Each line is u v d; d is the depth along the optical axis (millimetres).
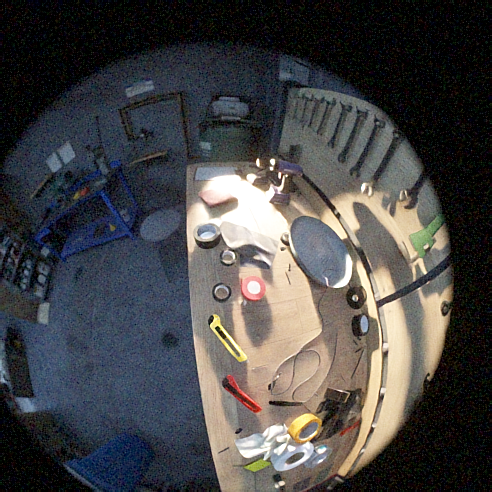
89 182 1035
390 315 206
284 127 484
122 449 418
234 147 816
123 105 393
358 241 362
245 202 610
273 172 679
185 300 1358
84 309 1326
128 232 1540
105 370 1049
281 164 408
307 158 478
